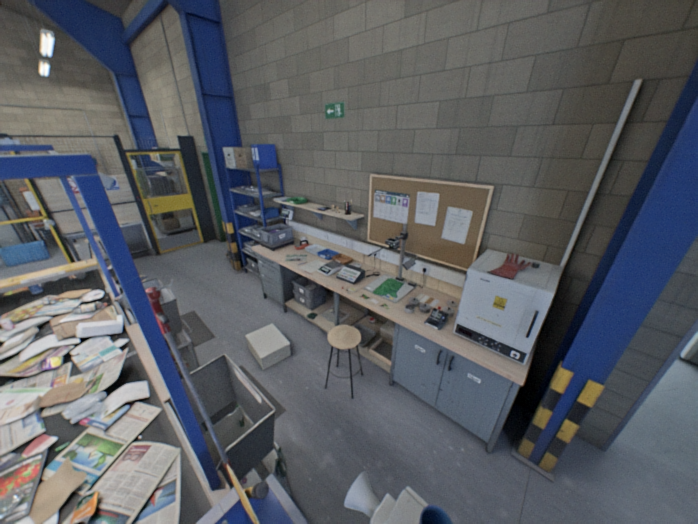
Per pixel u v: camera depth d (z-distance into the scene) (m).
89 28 5.840
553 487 1.864
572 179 1.687
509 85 1.750
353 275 2.778
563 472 1.948
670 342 1.622
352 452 2.074
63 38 7.461
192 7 3.395
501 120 1.840
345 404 2.451
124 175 4.894
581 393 1.604
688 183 1.085
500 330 1.755
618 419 1.941
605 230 1.659
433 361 2.149
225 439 1.835
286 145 3.522
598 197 1.632
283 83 3.183
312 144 3.183
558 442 1.799
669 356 1.645
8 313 2.240
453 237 2.319
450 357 2.018
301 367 2.851
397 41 2.140
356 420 2.311
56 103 7.706
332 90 2.729
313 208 3.243
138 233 5.394
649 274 1.247
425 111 2.167
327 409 2.405
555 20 1.516
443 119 2.094
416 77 2.130
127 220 5.122
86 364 1.723
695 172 1.064
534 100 1.689
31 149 1.764
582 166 1.636
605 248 1.686
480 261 1.866
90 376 1.643
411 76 2.154
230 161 3.907
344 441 2.149
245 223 4.841
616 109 1.468
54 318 2.168
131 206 5.105
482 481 1.897
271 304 3.948
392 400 2.488
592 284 1.778
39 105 7.489
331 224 3.418
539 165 1.778
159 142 7.129
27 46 7.058
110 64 6.234
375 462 2.009
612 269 1.330
